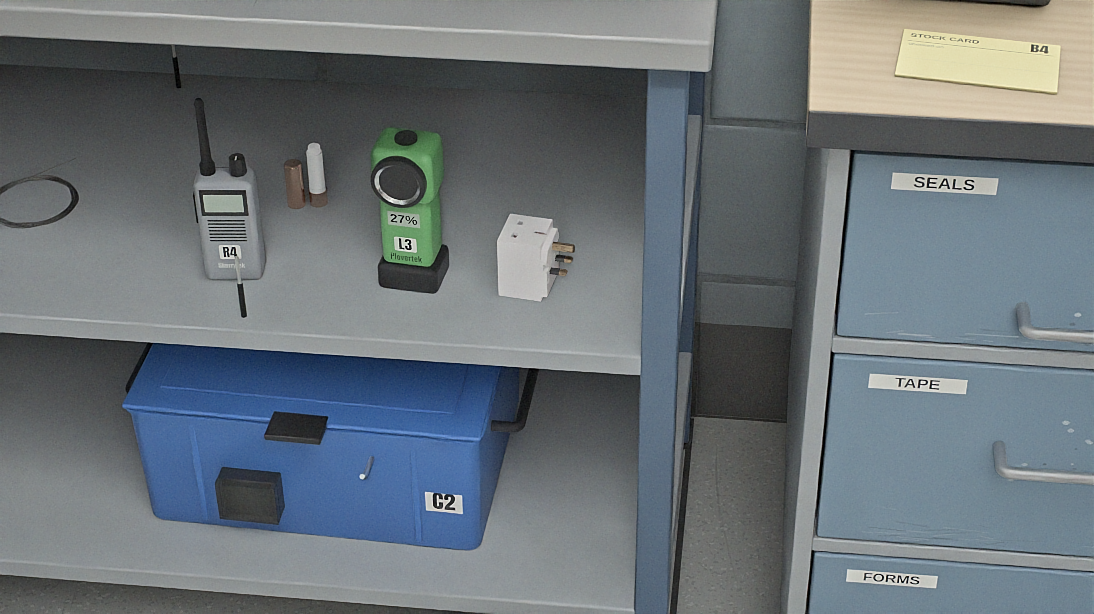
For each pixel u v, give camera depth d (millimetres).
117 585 2338
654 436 1926
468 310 1933
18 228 2055
